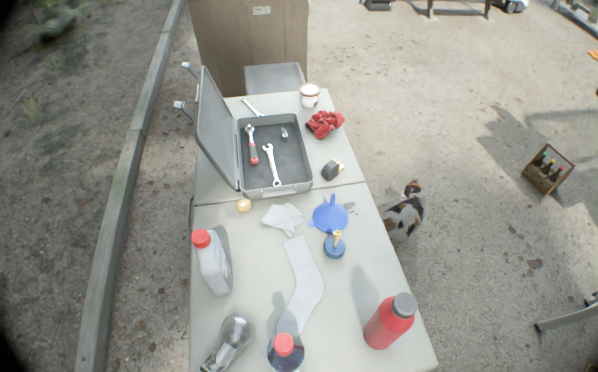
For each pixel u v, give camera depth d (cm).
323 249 88.0
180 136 228.9
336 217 90.3
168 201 188.8
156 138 226.7
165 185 196.8
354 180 105.7
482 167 215.2
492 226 182.1
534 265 164.1
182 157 214.3
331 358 69.2
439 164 215.9
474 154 223.9
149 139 226.1
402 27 373.6
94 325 127.6
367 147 225.6
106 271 145.4
